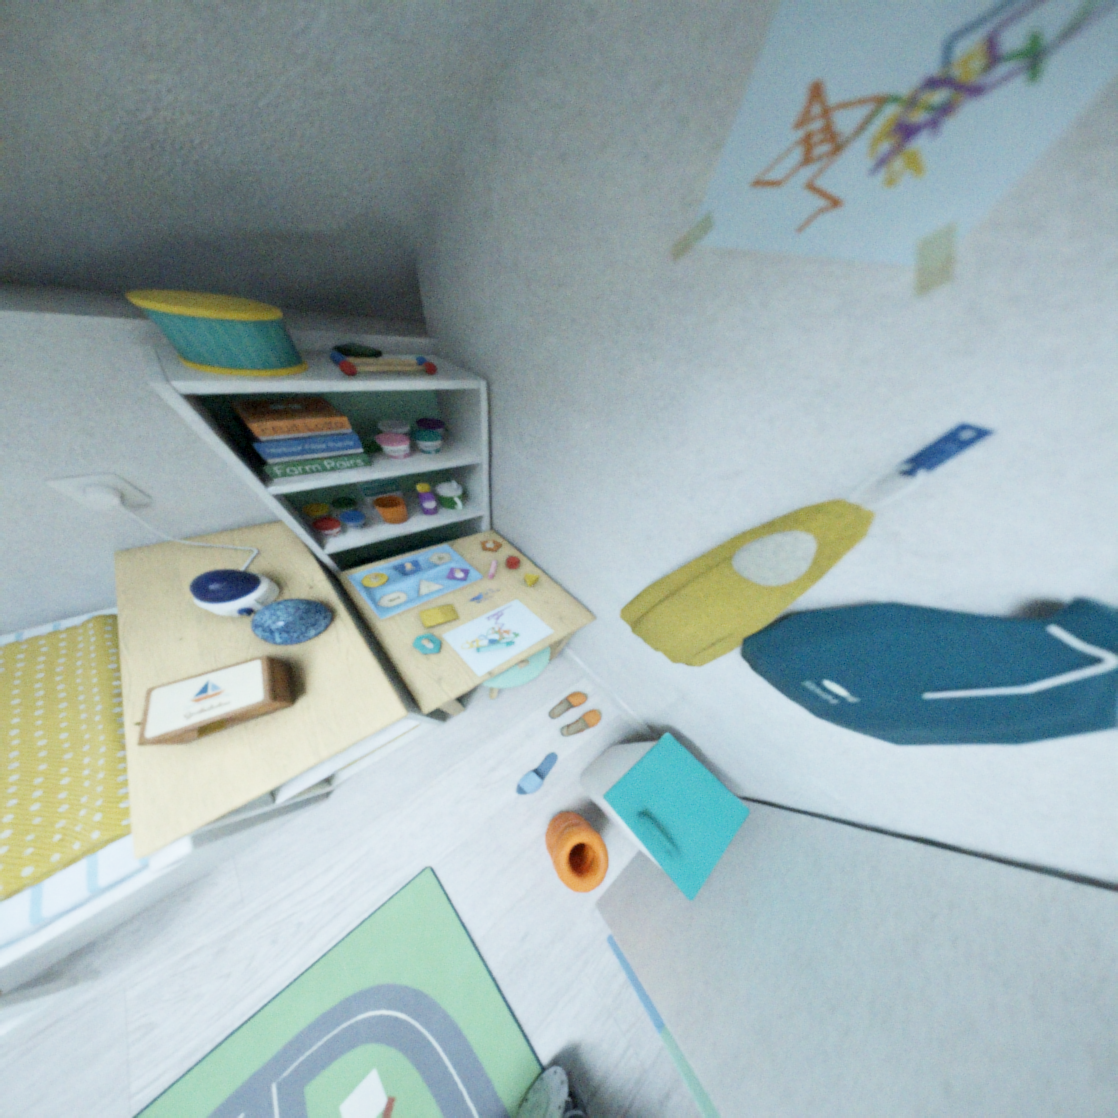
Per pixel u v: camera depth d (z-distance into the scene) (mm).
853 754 443
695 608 459
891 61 172
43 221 391
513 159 347
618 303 348
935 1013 289
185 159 346
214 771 409
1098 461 191
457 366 623
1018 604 247
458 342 606
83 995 539
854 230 209
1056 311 176
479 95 328
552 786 863
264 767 420
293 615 529
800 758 528
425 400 728
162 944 587
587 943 666
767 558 331
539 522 758
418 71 301
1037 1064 239
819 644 343
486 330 529
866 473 272
